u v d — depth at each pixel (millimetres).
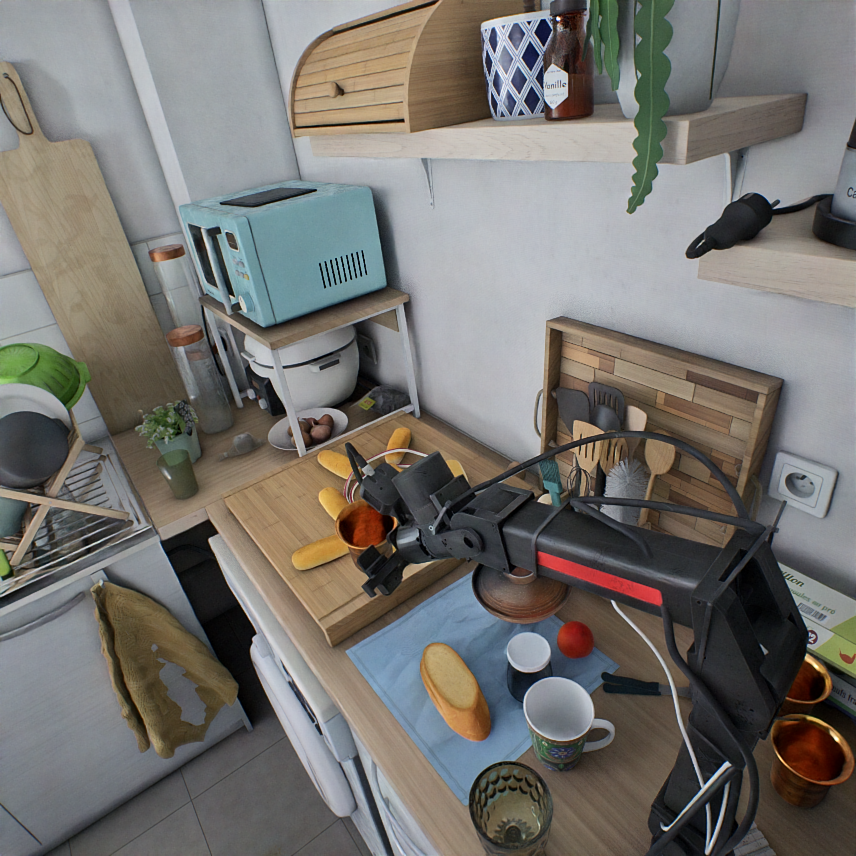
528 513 544
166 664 1561
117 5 1381
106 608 1383
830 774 671
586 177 898
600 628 946
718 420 862
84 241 1552
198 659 1543
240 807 1659
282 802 1658
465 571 1094
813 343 723
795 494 819
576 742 707
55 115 1455
